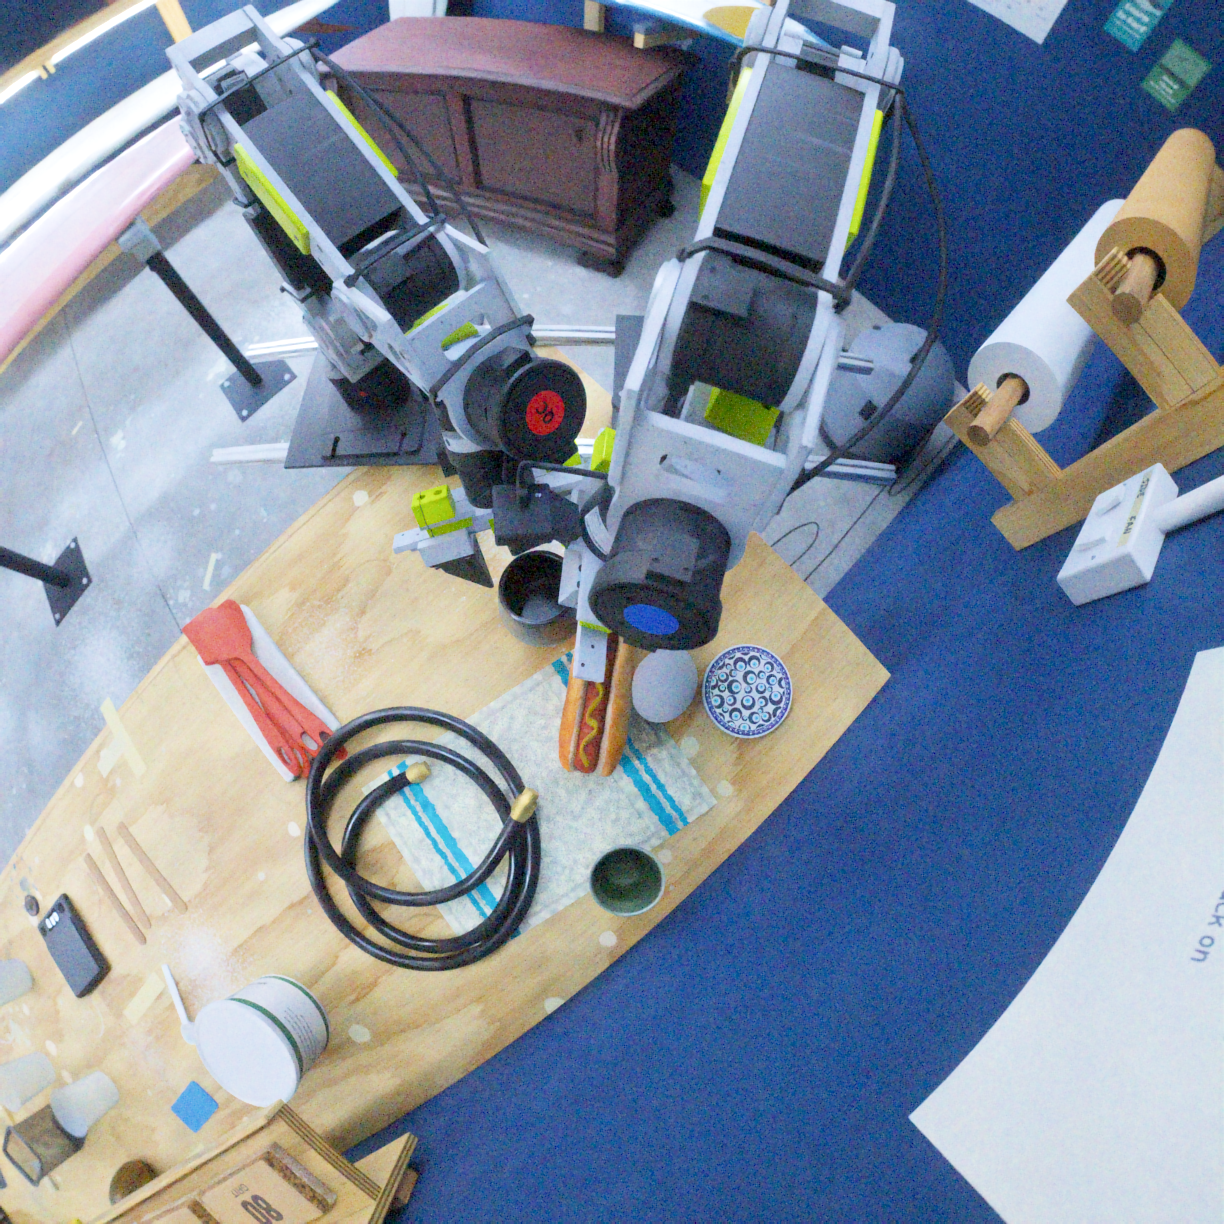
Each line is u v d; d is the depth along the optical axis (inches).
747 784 21.49
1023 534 19.45
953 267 56.80
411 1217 9.24
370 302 10.11
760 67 7.05
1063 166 35.04
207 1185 8.11
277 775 20.37
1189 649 7.49
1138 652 9.09
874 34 7.09
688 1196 6.29
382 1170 10.89
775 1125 6.89
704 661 22.56
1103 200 34.20
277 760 19.96
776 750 21.87
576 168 54.88
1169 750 6.46
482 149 55.99
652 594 9.03
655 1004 14.27
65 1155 12.00
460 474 15.43
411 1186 10.82
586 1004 17.57
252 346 24.28
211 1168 8.61
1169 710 7.11
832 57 8.46
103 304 67.45
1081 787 8.11
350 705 21.30
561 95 44.56
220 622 20.38
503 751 21.13
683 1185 6.63
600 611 10.07
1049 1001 5.10
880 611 33.81
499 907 19.15
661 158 62.41
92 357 64.49
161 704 20.57
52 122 41.07
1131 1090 2.99
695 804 21.05
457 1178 10.48
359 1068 17.43
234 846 19.44
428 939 18.88
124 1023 16.23
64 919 16.69
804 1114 6.73
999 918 7.46
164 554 57.52
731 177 7.62
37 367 63.93
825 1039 8.22
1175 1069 2.74
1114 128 27.45
